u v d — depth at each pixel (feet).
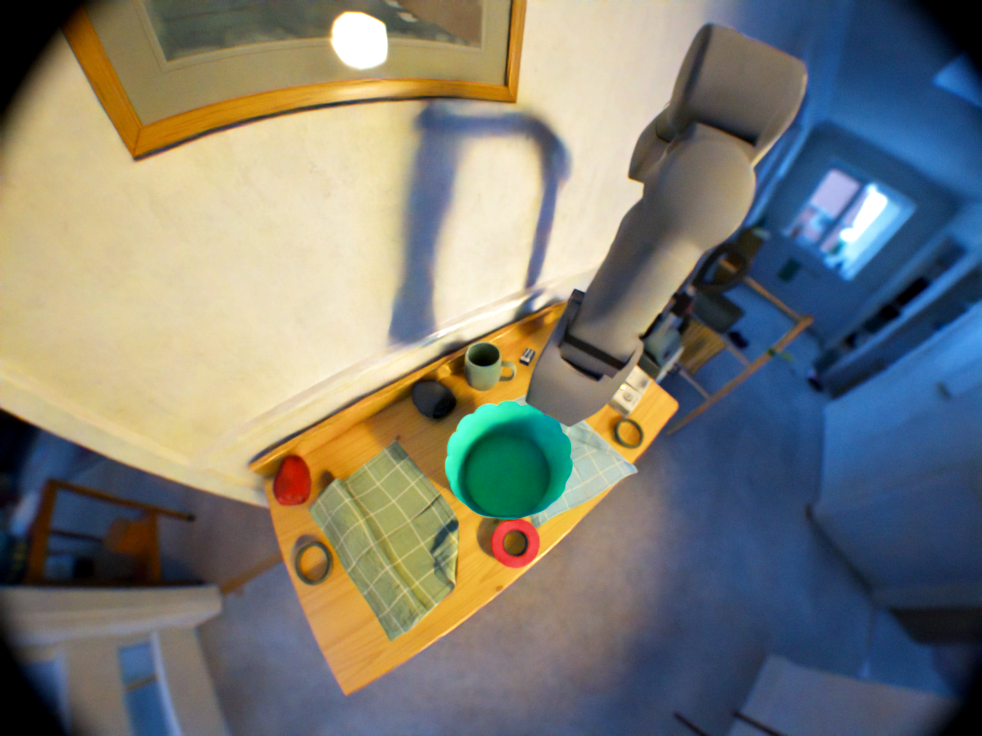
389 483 1.418
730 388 3.213
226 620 2.086
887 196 4.287
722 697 1.976
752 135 0.304
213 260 0.606
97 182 0.240
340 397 1.496
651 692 2.160
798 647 2.201
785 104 0.228
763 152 0.314
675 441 4.626
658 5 0.671
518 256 1.659
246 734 1.281
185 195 0.433
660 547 3.439
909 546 1.901
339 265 0.967
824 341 7.949
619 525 3.651
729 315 6.445
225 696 1.485
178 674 1.229
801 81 0.193
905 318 3.736
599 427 1.777
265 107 0.410
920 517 1.758
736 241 8.375
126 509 2.422
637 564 3.287
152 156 0.311
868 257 5.621
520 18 0.548
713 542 3.458
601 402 0.767
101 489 2.410
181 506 2.804
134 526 1.737
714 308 6.753
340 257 0.946
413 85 0.595
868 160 4.132
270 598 2.445
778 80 0.209
